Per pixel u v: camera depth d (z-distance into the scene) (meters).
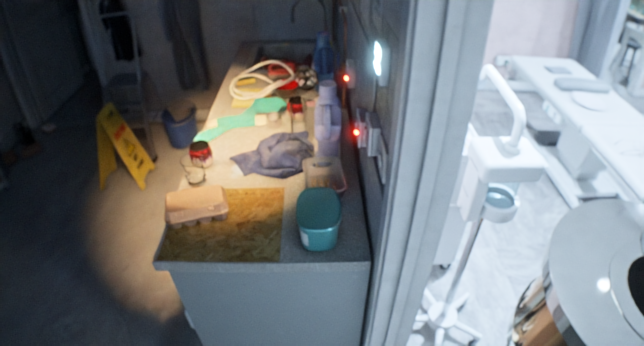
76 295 1.944
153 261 1.038
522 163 1.118
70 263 2.127
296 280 1.088
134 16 2.859
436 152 0.723
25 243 2.237
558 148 2.948
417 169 0.759
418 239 0.869
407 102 0.670
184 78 3.133
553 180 2.674
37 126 3.459
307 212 1.058
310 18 2.435
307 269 1.057
